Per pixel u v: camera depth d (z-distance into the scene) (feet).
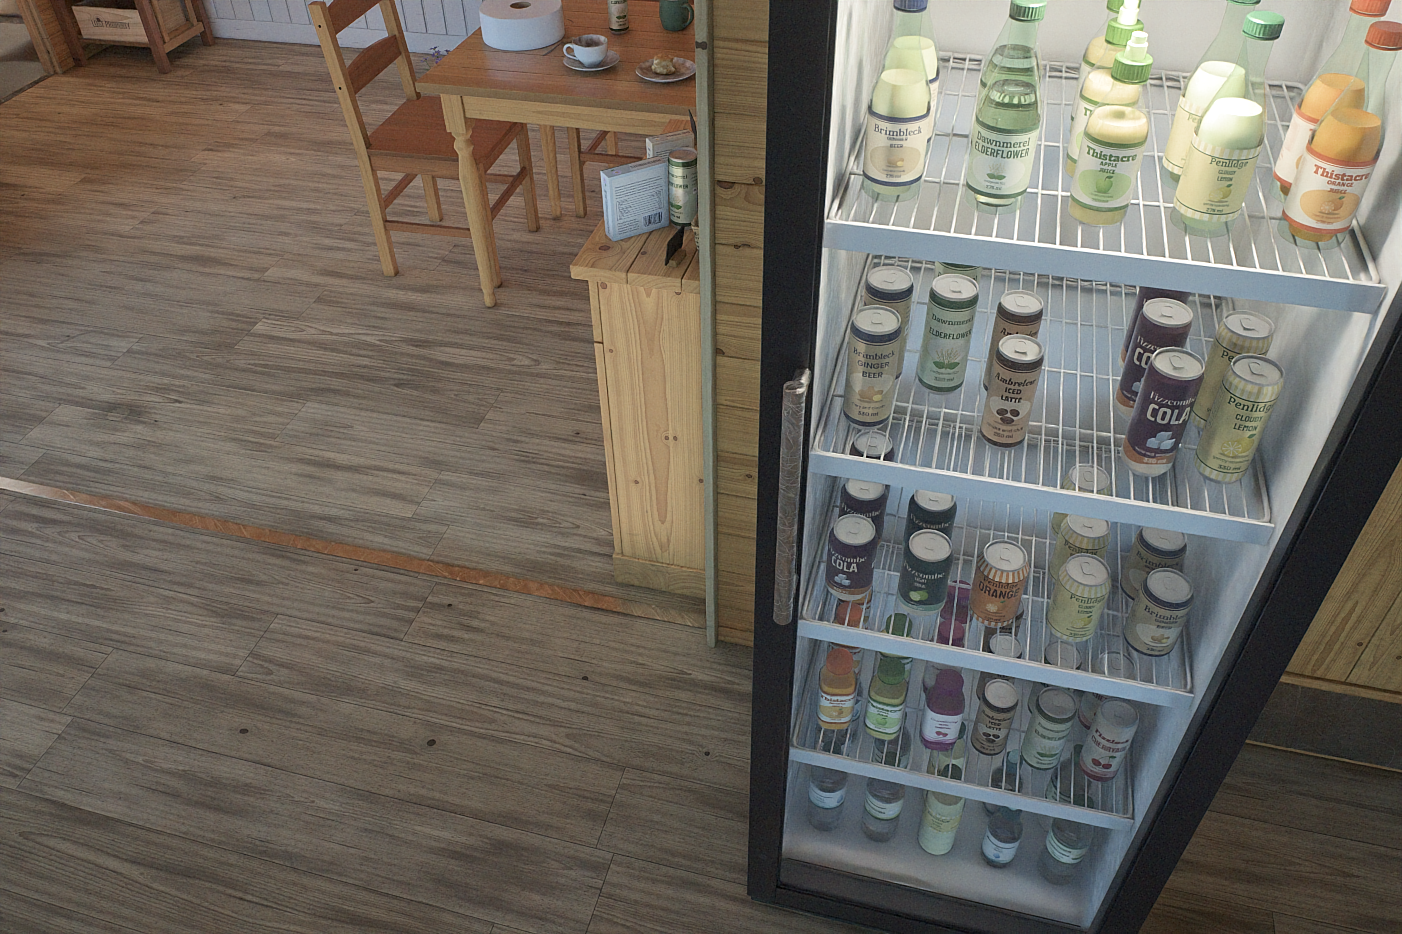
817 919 6.321
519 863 6.627
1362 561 5.963
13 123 15.191
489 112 9.768
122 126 14.997
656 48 10.042
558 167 13.688
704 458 6.656
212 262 12.130
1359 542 5.887
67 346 10.947
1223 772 4.317
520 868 6.602
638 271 6.395
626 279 6.424
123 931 6.343
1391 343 2.984
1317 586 3.585
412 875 6.581
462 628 8.044
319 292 11.597
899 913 5.767
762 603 4.389
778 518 3.791
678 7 10.195
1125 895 5.067
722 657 7.788
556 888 6.501
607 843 6.716
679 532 7.831
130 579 8.488
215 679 7.733
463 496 9.127
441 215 12.705
